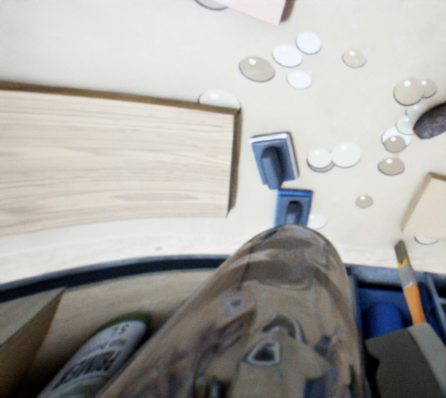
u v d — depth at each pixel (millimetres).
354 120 461
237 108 429
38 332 1549
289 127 453
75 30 368
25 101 377
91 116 390
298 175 495
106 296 1586
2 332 1447
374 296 1948
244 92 419
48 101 378
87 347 1592
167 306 1689
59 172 417
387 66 428
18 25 365
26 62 380
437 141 499
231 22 377
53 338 1619
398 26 404
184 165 435
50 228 450
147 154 420
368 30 401
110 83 395
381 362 55
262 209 517
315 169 494
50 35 369
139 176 434
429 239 604
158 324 1726
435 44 422
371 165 505
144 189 444
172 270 1619
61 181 423
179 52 386
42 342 1615
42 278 1617
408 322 2104
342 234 568
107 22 365
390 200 545
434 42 421
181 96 411
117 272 1641
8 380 1582
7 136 392
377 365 56
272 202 513
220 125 414
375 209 551
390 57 422
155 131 407
